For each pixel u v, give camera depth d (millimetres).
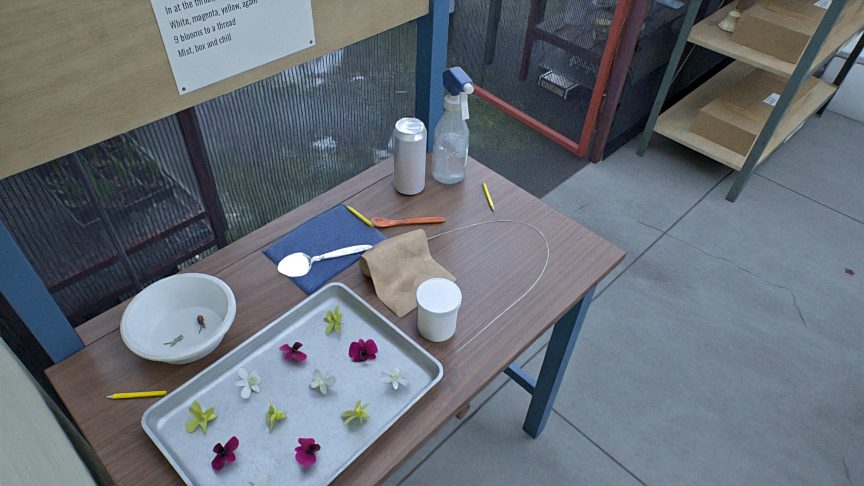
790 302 2046
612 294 2040
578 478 1580
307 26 943
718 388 1793
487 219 1198
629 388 1780
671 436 1677
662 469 1608
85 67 742
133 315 934
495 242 1152
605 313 1979
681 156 2623
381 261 1035
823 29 1903
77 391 895
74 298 1548
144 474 811
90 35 727
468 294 1056
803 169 2586
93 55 741
